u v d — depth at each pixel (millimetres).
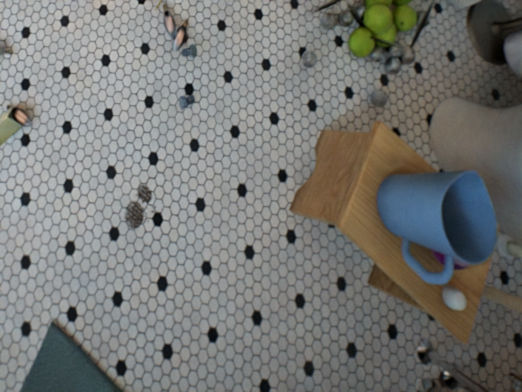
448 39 959
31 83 925
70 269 822
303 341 787
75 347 775
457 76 935
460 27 968
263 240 838
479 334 786
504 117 753
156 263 826
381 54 906
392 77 933
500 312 797
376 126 664
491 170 767
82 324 795
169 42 953
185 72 934
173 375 771
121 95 919
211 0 982
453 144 842
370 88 926
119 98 917
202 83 928
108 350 783
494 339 783
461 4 949
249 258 829
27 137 893
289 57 945
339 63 942
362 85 928
